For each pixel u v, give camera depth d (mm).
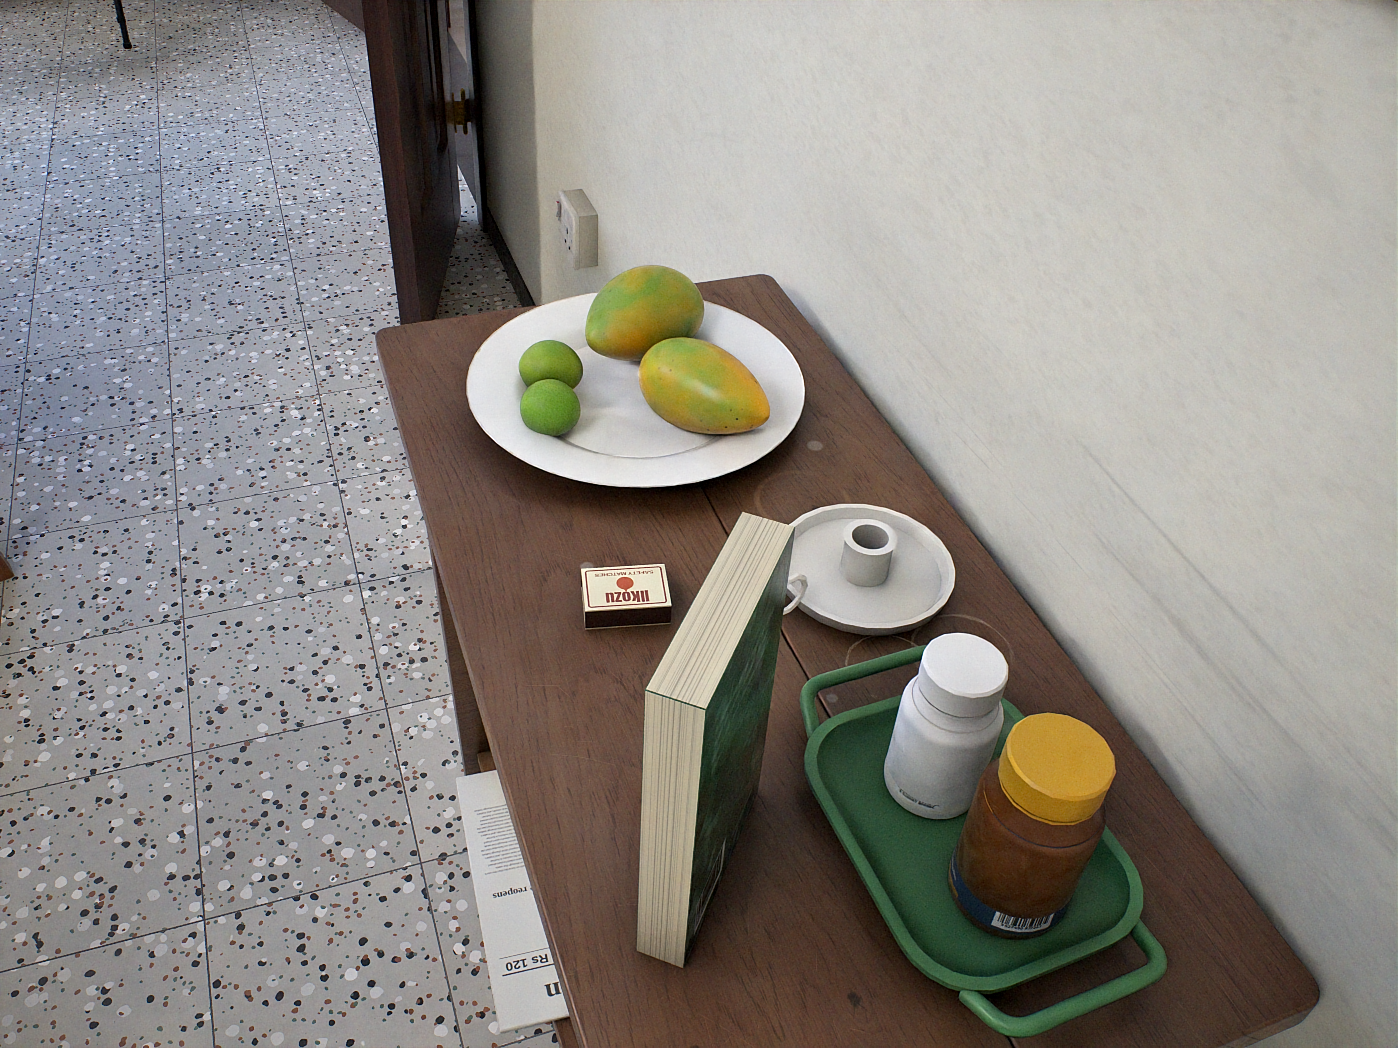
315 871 1410
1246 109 560
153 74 3172
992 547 861
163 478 1928
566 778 666
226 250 2485
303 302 2348
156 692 1597
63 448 1971
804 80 1003
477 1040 1268
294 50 3344
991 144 765
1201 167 596
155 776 1496
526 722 694
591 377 948
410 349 975
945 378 878
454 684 1224
